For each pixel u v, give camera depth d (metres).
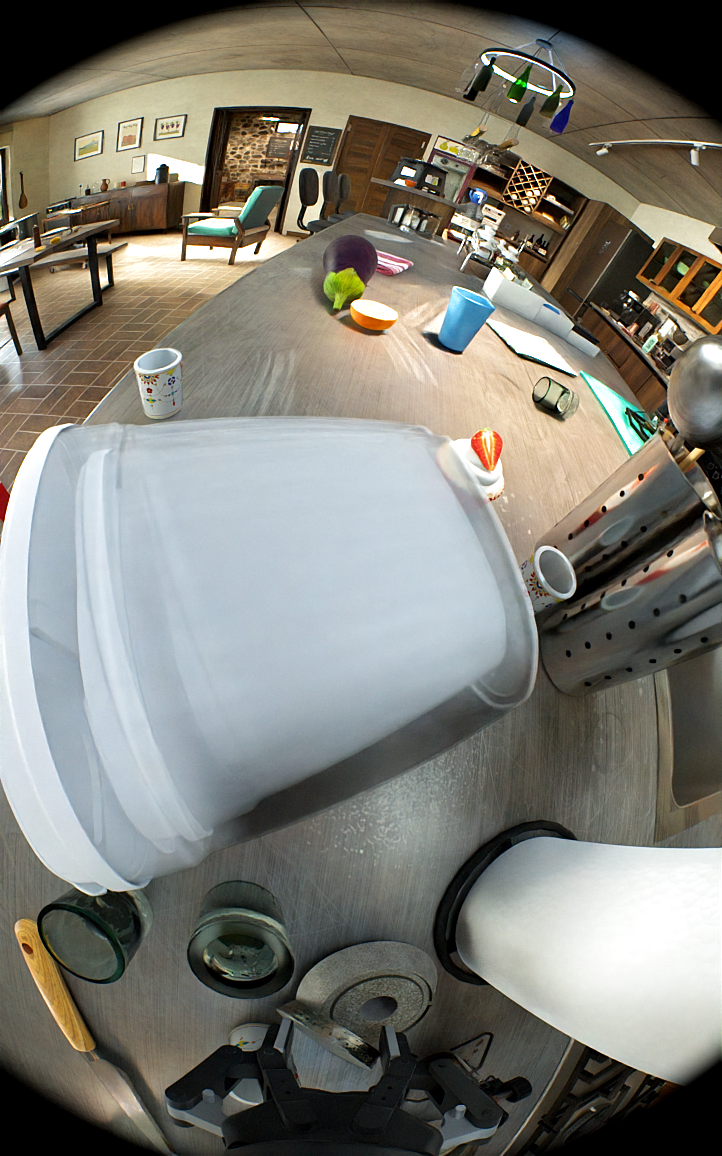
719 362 0.096
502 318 0.689
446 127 1.654
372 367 0.401
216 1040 0.093
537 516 0.358
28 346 1.468
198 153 1.979
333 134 1.913
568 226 2.336
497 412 0.432
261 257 2.713
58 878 0.124
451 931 0.171
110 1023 0.074
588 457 0.465
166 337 0.347
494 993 0.146
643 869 0.100
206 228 2.101
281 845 0.180
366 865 0.186
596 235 2.065
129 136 1.338
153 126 1.320
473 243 0.886
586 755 0.254
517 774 0.234
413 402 0.386
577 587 0.285
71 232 1.028
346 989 0.118
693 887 0.066
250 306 0.419
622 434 0.556
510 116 1.198
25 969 0.071
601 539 0.244
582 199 1.933
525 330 0.700
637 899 0.084
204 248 2.688
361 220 1.078
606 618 0.216
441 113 1.460
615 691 0.291
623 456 0.526
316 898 0.169
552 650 0.269
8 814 0.129
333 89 1.227
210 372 0.331
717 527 0.163
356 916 0.168
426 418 0.378
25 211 1.566
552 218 2.402
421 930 0.169
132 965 0.111
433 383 0.420
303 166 2.390
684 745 0.444
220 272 2.347
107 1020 0.075
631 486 0.208
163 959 0.121
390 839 0.196
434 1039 0.119
